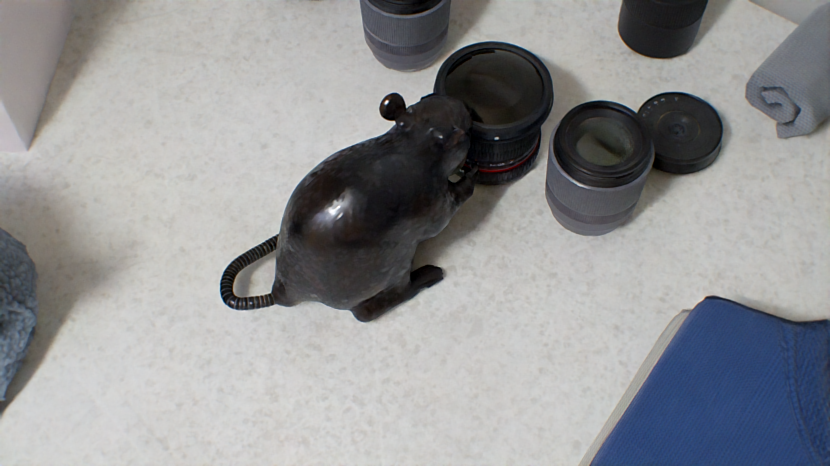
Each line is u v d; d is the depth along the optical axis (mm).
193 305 687
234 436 642
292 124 761
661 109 744
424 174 627
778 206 725
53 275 699
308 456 635
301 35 804
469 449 637
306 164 744
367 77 783
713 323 613
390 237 625
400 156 622
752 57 793
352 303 654
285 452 637
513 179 727
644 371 620
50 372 663
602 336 676
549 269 701
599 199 660
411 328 679
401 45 749
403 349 671
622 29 787
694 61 791
